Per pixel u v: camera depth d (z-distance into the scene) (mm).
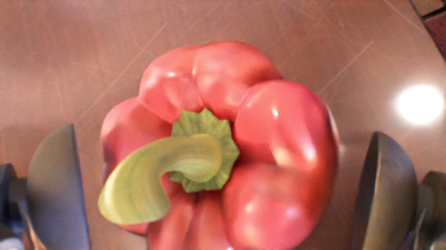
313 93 98
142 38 221
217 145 103
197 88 108
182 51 111
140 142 109
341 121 168
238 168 101
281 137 89
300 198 89
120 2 234
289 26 186
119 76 223
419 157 153
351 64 171
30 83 252
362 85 167
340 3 178
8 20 273
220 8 204
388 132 159
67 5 252
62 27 250
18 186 86
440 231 82
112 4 236
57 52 247
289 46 184
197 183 104
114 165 107
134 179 64
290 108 90
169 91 107
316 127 92
